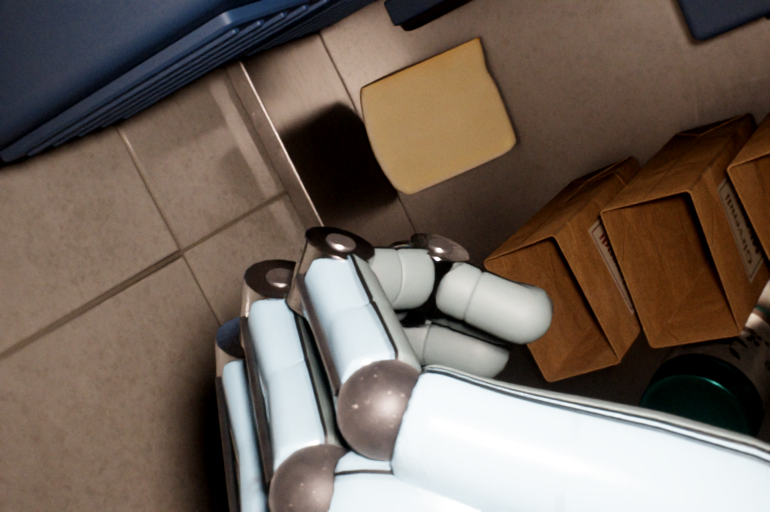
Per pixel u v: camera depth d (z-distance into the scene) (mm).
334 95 792
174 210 663
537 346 633
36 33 349
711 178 564
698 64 658
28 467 538
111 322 602
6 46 359
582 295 695
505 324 215
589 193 649
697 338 569
